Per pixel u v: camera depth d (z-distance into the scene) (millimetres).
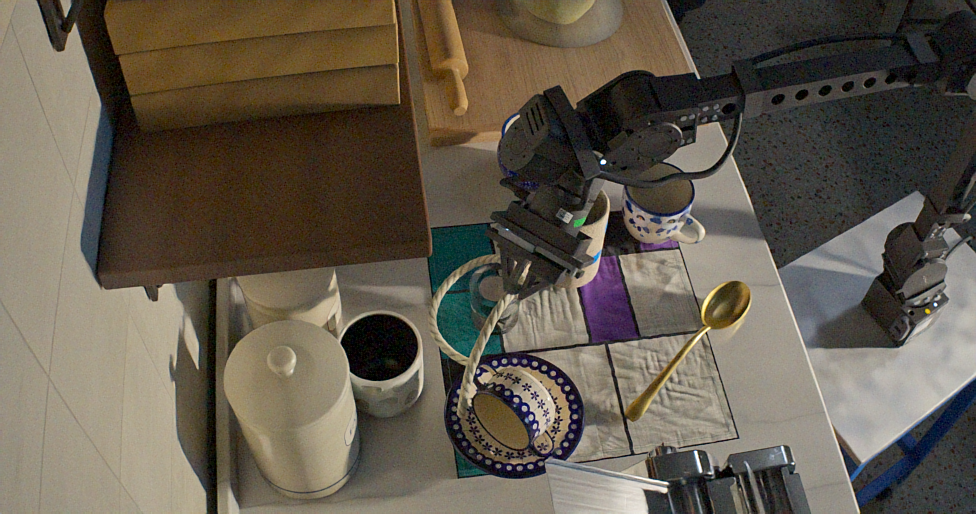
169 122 722
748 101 918
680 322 1159
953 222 1181
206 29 656
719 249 1229
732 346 1143
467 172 1287
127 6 628
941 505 1934
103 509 598
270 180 701
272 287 982
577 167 938
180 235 668
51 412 523
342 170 709
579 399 1070
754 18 2874
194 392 964
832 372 1332
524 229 965
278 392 881
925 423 2056
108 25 634
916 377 1331
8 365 463
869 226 1497
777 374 1122
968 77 922
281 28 668
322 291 990
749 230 1251
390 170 711
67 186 598
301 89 720
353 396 974
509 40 1419
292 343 913
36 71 541
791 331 1159
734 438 1069
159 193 690
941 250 1217
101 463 610
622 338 1143
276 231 673
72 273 595
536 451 1016
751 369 1125
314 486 975
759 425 1081
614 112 921
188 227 672
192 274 663
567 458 1030
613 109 923
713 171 930
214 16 648
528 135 905
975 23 930
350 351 1066
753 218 1263
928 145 2592
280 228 675
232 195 691
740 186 1296
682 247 1229
